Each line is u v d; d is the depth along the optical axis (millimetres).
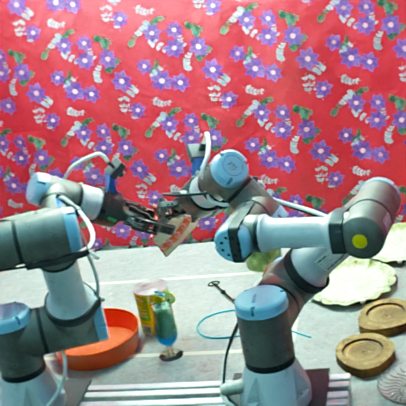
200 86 2283
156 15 2221
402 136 2223
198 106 2307
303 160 2291
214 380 1806
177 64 2270
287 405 1564
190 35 2237
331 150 2277
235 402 1585
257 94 2262
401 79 2169
